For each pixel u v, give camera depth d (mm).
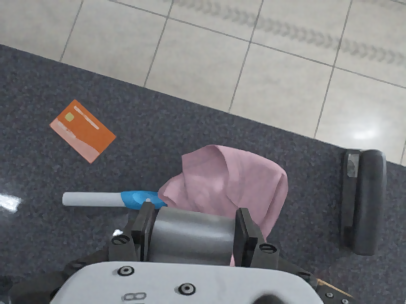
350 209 438
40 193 441
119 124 453
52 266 431
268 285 116
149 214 179
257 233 182
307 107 1406
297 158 453
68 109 453
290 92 1412
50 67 461
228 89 1409
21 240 434
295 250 439
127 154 449
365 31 1450
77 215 439
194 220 185
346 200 440
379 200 392
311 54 1433
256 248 155
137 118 455
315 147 455
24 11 1431
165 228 179
